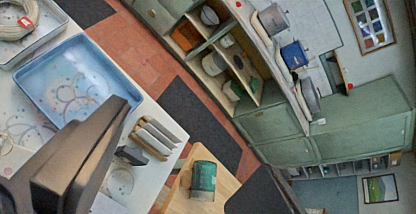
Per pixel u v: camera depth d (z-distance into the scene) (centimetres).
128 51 158.8
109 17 154.1
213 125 205.3
